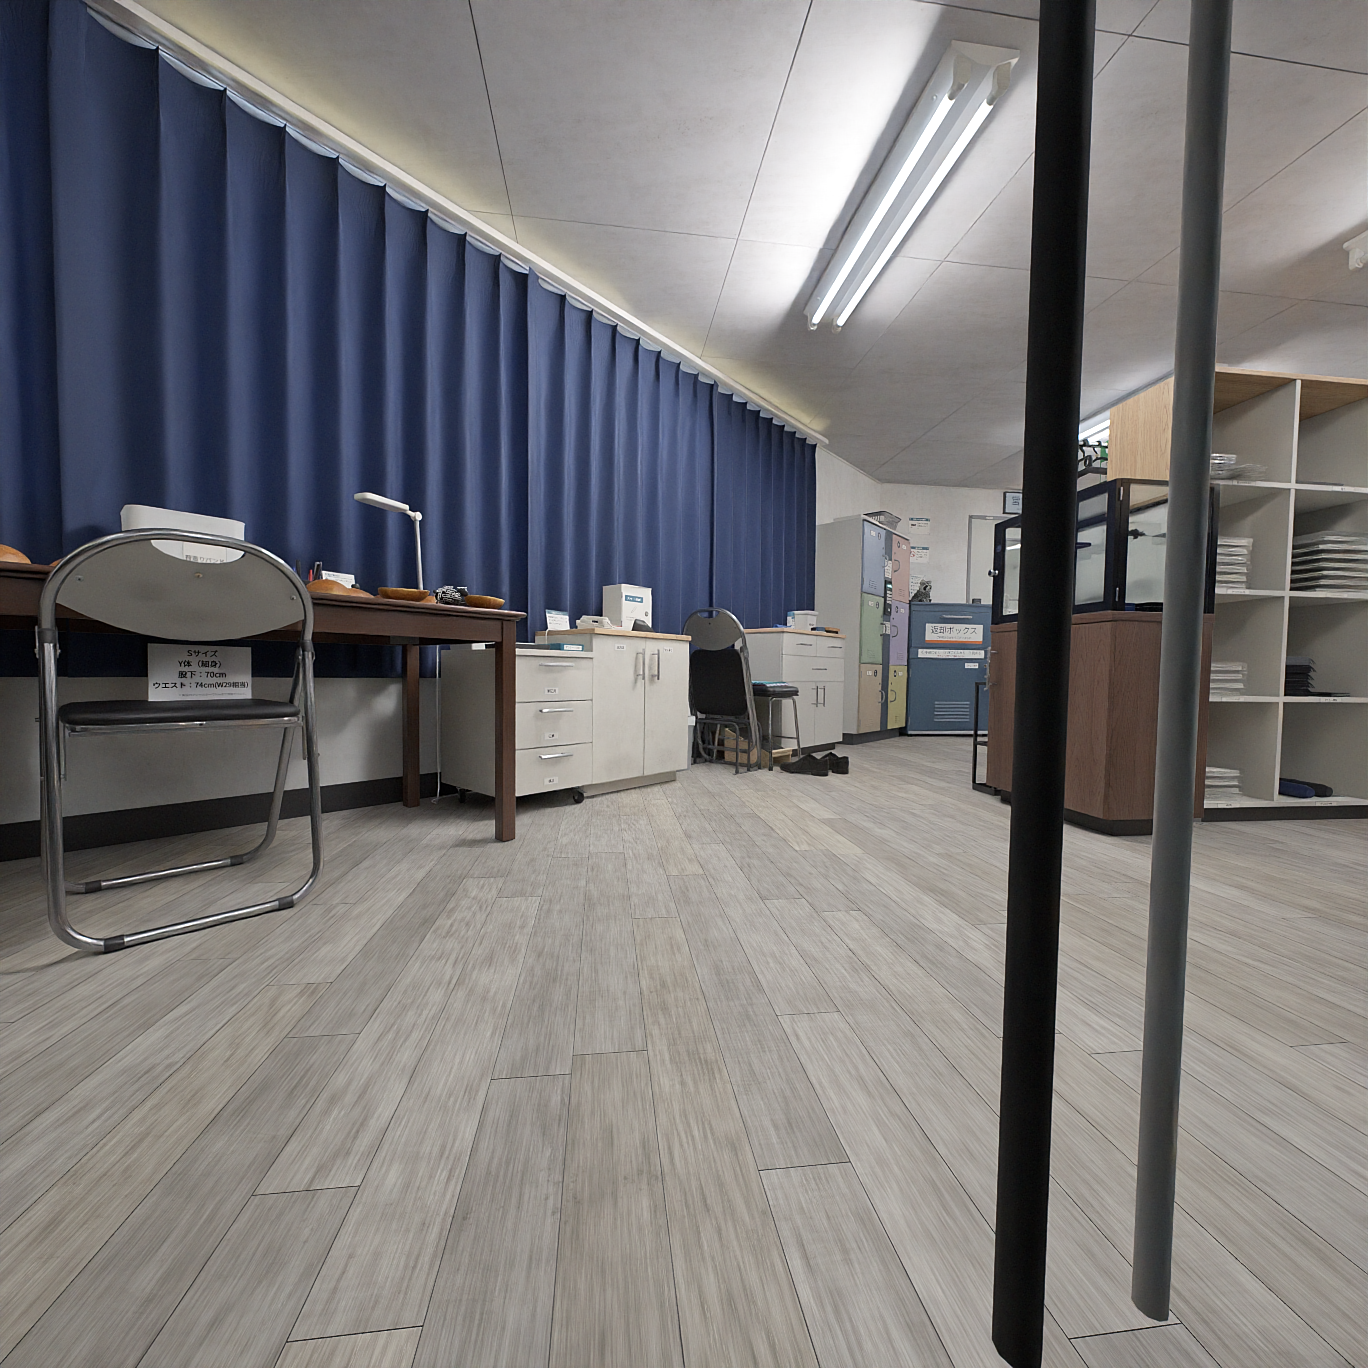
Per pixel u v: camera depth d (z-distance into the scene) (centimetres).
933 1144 68.5
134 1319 49.1
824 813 231.4
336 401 211.2
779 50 177.9
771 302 298.5
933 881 156.3
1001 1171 6.2
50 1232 56.5
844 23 170.3
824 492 495.0
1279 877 163.1
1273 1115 73.8
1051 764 5.8
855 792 273.6
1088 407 409.7
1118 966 111.4
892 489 578.4
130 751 181.0
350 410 217.7
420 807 232.5
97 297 167.3
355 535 222.6
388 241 227.1
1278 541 225.2
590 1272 53.4
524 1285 52.2
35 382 161.5
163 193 174.9
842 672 425.6
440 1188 61.8
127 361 175.3
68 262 160.4
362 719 230.5
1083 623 210.2
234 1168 64.0
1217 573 225.3
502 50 178.9
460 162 218.6
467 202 237.3
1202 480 6.2
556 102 195.1
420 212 233.6
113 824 178.2
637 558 322.8
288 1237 56.3
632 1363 46.4
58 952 111.5
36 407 161.8
